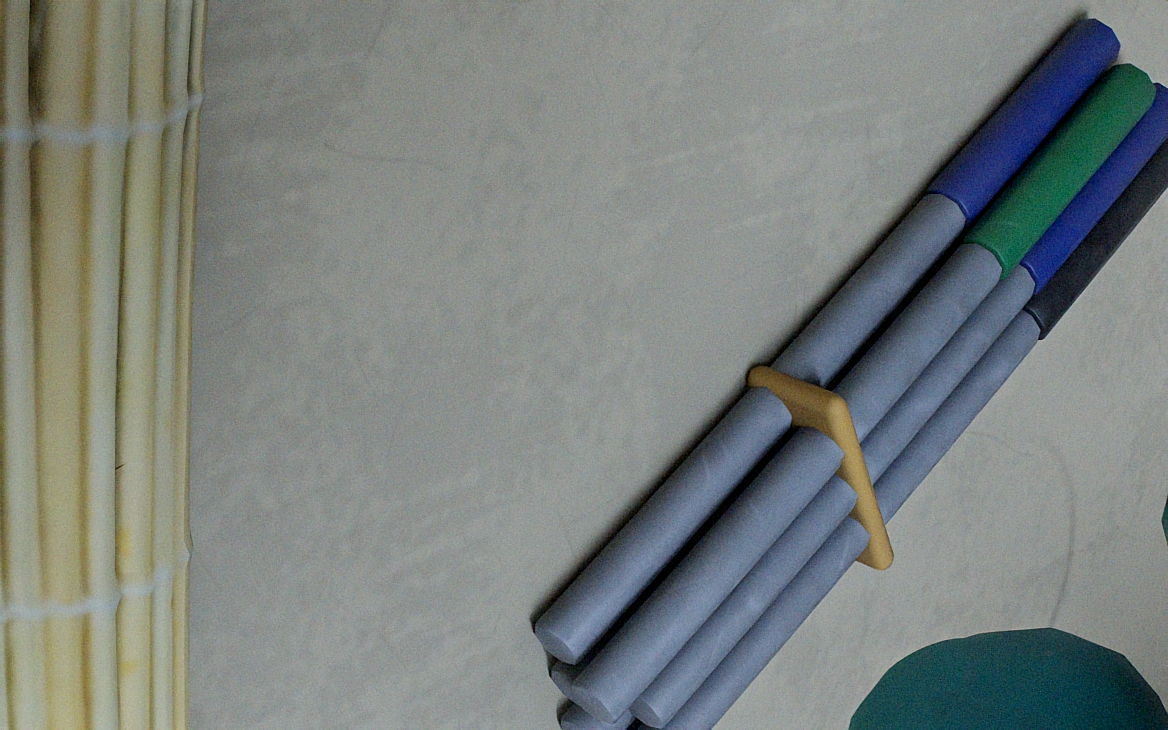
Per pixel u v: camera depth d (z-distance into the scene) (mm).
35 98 226
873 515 344
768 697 371
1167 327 435
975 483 398
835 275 349
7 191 226
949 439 355
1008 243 352
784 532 335
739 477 332
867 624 386
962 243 355
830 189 342
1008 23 364
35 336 234
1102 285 411
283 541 281
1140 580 459
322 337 276
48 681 249
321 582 288
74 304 234
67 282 232
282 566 283
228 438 270
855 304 344
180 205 244
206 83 252
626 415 323
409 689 306
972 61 359
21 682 246
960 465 393
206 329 263
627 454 325
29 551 241
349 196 273
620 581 320
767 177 330
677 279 322
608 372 317
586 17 293
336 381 280
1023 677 131
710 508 328
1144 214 381
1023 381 400
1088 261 371
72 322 234
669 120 311
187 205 245
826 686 383
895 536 384
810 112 333
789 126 330
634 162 308
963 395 357
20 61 222
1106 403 425
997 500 406
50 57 224
